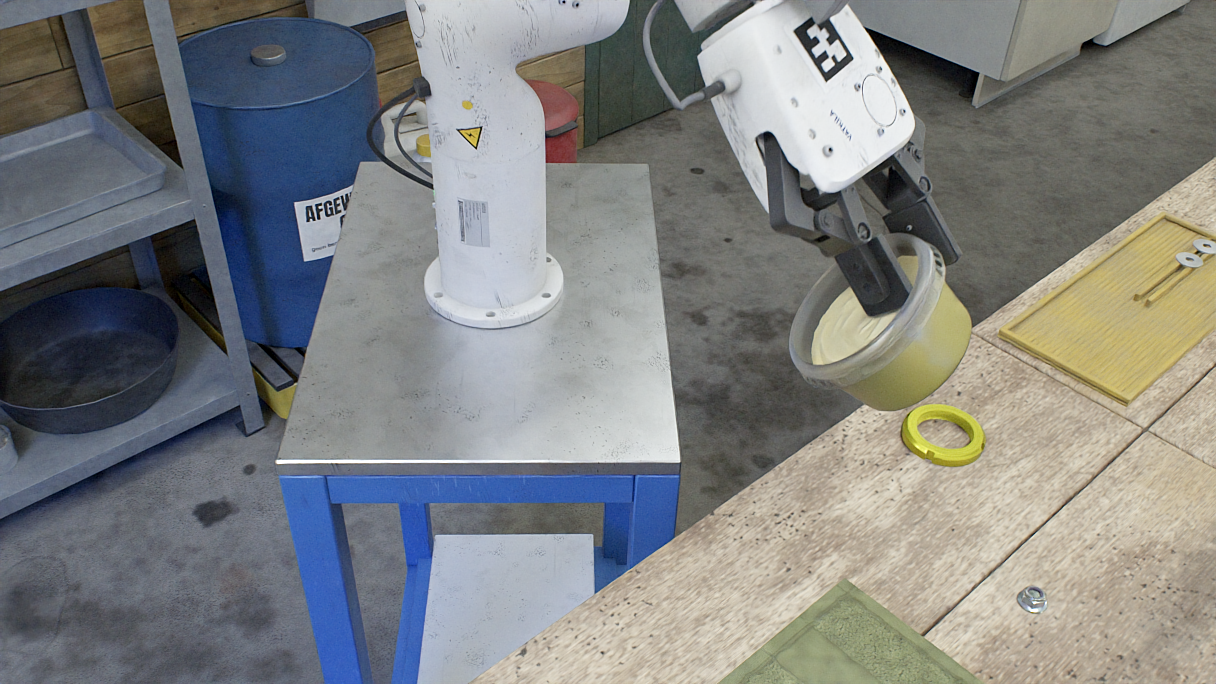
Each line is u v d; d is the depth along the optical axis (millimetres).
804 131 563
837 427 798
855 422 802
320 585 931
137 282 2191
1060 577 696
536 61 2625
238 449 2003
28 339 2003
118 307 2060
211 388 1964
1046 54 3096
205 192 1728
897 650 646
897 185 630
